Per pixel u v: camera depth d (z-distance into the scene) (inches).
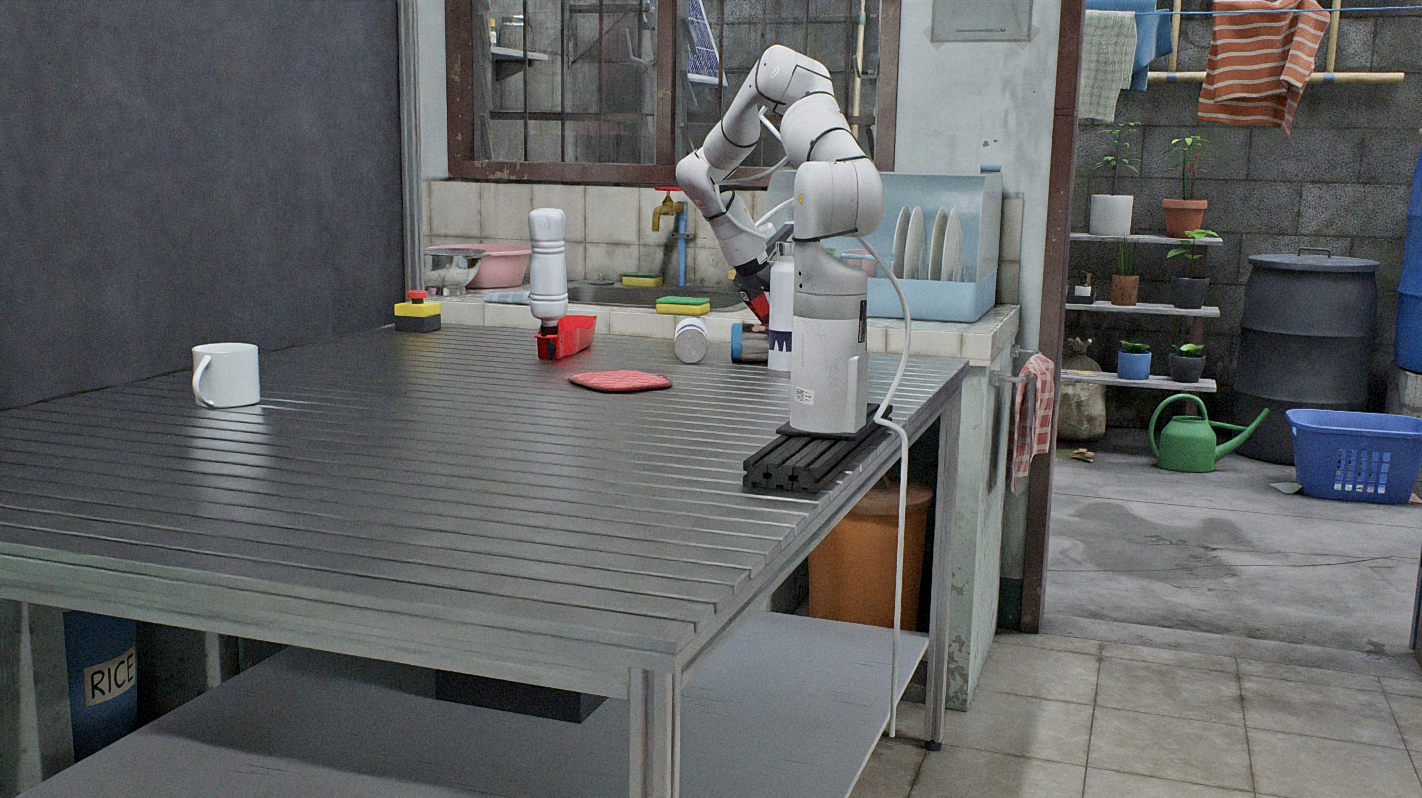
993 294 119.54
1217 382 217.63
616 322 112.00
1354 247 207.72
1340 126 205.35
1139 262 218.15
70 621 89.50
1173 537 160.30
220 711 85.83
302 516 54.20
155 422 71.55
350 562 48.45
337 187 101.88
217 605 47.51
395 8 106.98
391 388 82.44
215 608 47.57
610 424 72.95
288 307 97.33
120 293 81.38
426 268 124.16
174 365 86.90
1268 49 187.63
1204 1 208.25
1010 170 121.00
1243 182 211.09
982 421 104.84
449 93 136.81
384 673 92.41
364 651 45.75
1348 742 105.19
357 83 102.70
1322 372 194.15
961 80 120.96
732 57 233.46
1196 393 196.59
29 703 82.69
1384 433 173.82
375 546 50.40
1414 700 113.56
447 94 136.90
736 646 98.59
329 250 101.27
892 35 121.79
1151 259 217.48
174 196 85.41
